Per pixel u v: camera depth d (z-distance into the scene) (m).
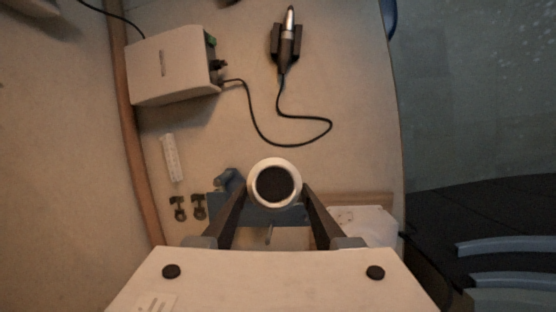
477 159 1.187
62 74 0.323
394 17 0.672
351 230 0.416
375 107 0.456
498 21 1.047
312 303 0.054
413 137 1.209
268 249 0.534
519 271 0.483
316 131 0.476
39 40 0.300
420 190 1.258
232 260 0.072
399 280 0.060
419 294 0.053
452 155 1.200
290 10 0.405
